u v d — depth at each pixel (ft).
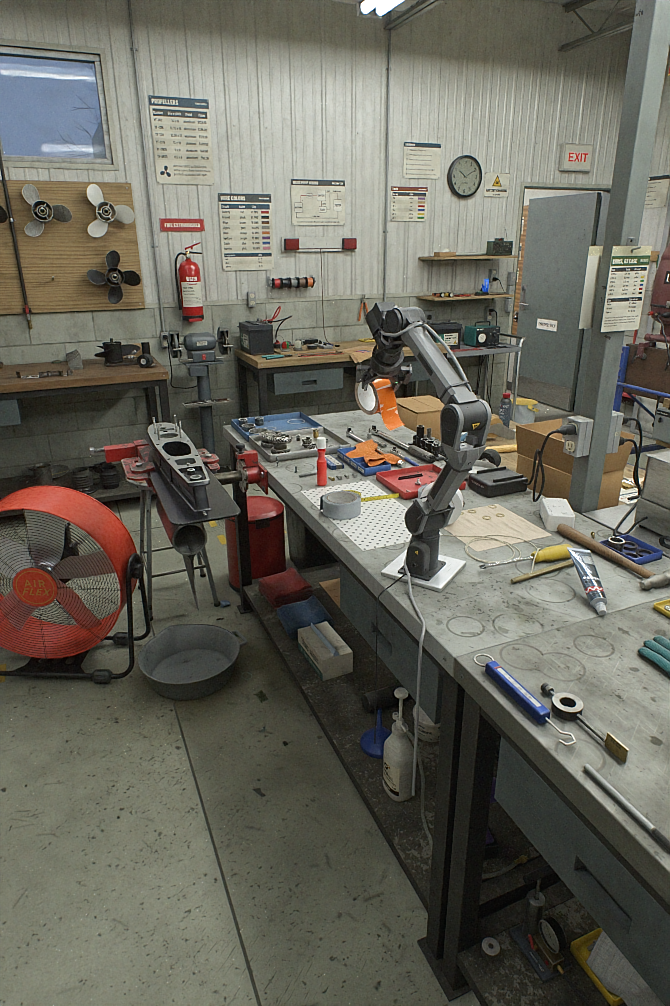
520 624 4.243
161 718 7.705
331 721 6.973
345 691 7.438
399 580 4.811
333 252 15.778
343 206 15.460
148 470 6.719
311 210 15.195
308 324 16.127
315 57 14.143
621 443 5.974
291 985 4.918
